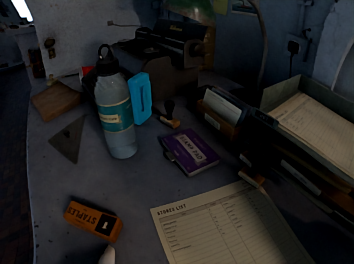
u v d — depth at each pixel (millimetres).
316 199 316
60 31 825
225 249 265
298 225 281
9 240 834
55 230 270
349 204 274
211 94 506
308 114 393
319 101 452
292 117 381
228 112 465
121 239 278
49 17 745
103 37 1009
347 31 363
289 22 544
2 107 2112
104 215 287
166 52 574
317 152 297
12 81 2967
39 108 565
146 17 1093
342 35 373
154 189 363
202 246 272
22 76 3145
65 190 345
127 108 362
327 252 235
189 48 503
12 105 2145
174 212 323
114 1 914
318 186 317
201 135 488
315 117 385
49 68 895
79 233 276
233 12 726
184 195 353
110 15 954
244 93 595
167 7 371
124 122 369
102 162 413
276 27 601
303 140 324
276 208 318
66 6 767
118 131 373
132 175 388
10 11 3422
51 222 282
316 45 497
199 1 363
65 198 330
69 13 799
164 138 453
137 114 490
